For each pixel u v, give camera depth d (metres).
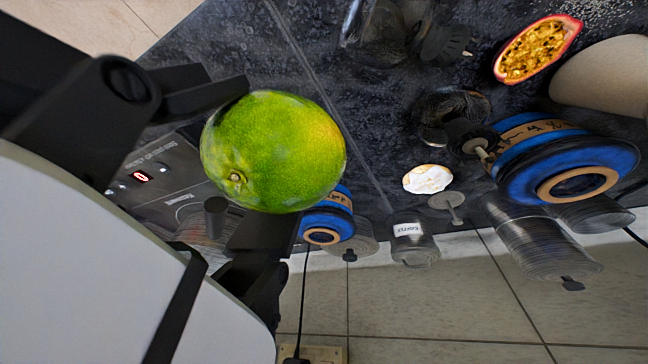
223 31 0.228
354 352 0.396
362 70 0.245
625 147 0.193
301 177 0.075
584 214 0.305
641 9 0.187
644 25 0.195
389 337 0.389
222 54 0.246
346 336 0.421
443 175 0.338
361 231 0.424
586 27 0.200
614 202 0.301
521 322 0.329
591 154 0.200
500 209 0.341
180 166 0.310
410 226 0.399
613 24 0.196
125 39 0.964
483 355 0.321
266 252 0.092
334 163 0.082
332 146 0.080
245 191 0.079
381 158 0.340
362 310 0.443
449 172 0.340
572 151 0.200
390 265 0.487
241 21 0.220
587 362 0.276
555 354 0.292
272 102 0.074
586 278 0.333
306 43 0.230
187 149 0.284
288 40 0.229
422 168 0.338
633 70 0.171
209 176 0.086
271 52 0.239
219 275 0.087
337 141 0.083
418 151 0.323
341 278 0.518
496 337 0.329
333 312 0.466
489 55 0.223
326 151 0.077
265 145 0.070
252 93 0.080
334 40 0.225
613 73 0.180
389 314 0.416
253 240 0.098
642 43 0.178
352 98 0.271
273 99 0.075
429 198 0.400
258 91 0.081
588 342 0.287
